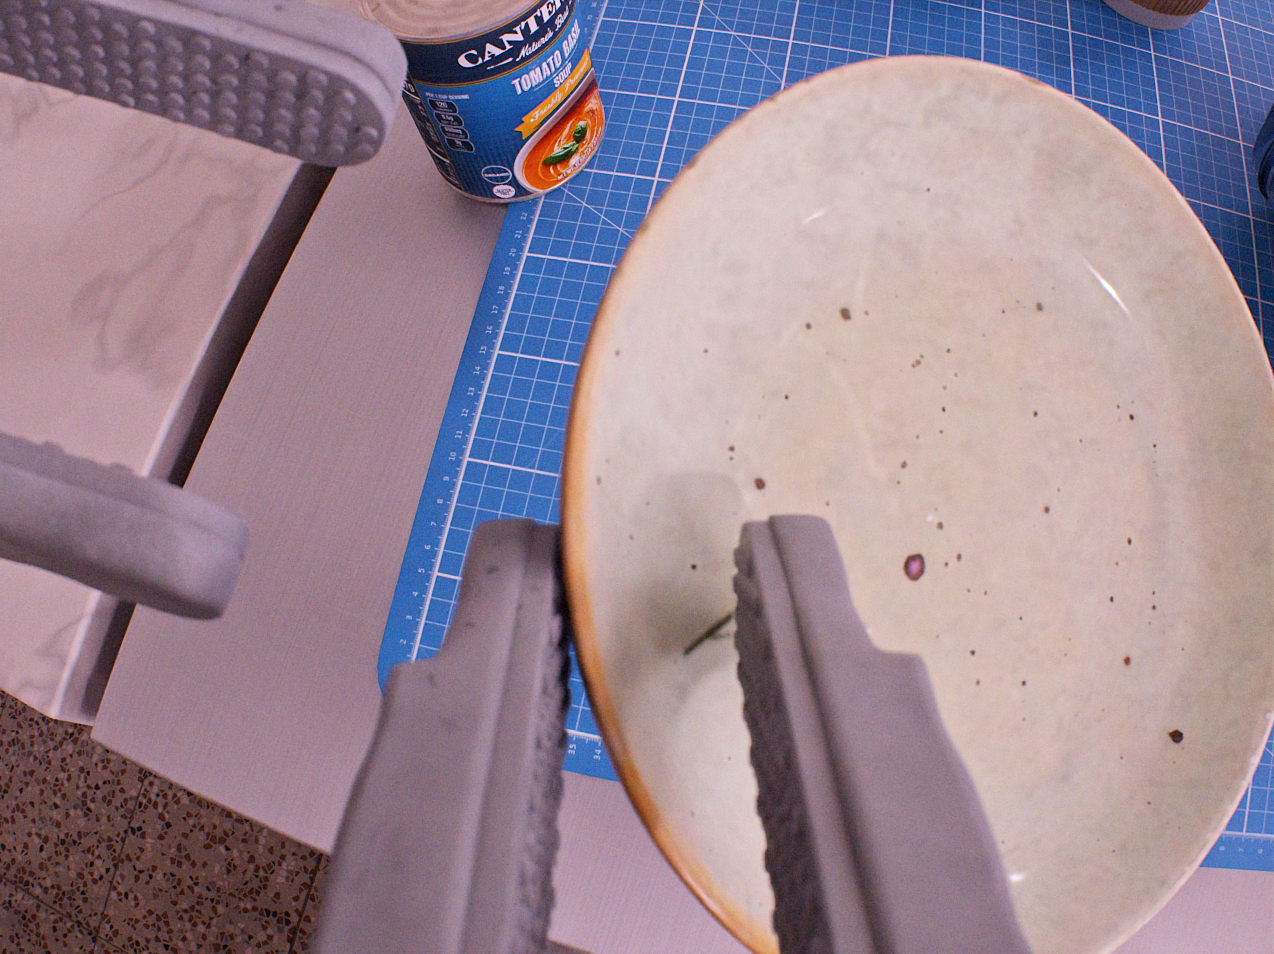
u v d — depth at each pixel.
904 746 0.083
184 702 0.381
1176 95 0.450
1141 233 0.164
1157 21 0.458
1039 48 0.461
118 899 1.195
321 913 0.066
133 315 0.442
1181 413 0.176
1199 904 0.332
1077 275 0.169
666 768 0.119
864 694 0.089
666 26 0.474
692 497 0.136
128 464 0.416
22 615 0.396
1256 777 0.344
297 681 0.382
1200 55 0.459
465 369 0.418
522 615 0.103
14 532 0.088
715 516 0.138
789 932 0.079
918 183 0.154
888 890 0.068
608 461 0.121
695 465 0.137
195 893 1.197
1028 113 0.149
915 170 0.152
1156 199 0.159
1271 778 0.343
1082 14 0.469
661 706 0.125
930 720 0.086
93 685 0.408
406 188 0.453
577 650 0.111
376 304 0.434
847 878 0.070
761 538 0.118
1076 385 0.168
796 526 0.119
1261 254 0.418
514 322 0.424
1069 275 0.168
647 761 0.115
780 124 0.130
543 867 0.085
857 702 0.088
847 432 0.148
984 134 0.151
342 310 0.434
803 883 0.075
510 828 0.075
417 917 0.066
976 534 0.157
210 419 0.456
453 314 0.429
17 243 0.464
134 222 0.460
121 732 0.377
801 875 0.075
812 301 0.147
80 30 0.108
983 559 0.157
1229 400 0.171
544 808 0.088
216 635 0.389
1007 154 0.155
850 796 0.077
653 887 0.350
